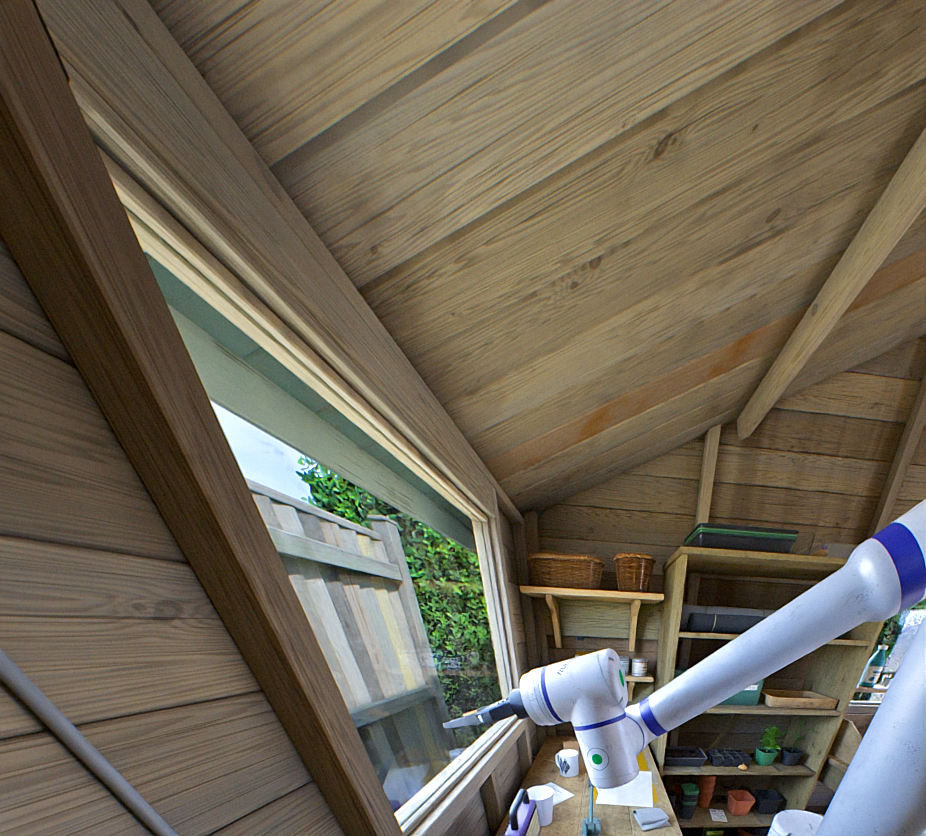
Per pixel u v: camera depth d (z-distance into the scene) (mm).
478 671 1940
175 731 248
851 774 410
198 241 248
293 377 460
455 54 273
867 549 380
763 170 439
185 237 239
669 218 452
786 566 1114
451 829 698
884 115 431
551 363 604
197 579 262
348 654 1288
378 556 1468
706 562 1111
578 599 1302
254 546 268
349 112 279
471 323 482
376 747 1457
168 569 244
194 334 368
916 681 325
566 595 1157
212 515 242
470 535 1135
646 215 436
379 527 1456
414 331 462
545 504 1174
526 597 1284
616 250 464
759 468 1194
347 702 1285
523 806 712
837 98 395
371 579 1426
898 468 1193
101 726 211
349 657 1294
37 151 165
